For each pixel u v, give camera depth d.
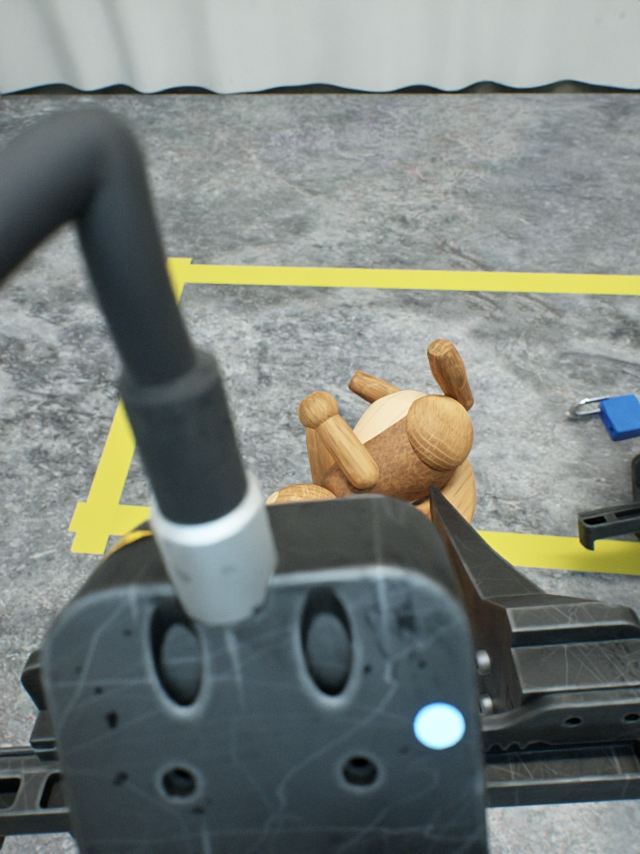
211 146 0.727
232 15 0.722
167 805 0.077
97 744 0.075
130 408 0.056
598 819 0.356
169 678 0.076
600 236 0.614
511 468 0.480
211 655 0.073
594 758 0.153
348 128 0.733
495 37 0.735
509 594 0.173
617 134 0.702
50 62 0.801
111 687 0.074
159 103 0.782
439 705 0.073
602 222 0.625
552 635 0.148
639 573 0.431
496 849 0.351
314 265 0.612
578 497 0.464
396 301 0.580
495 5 0.709
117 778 0.076
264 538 0.068
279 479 0.485
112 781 0.076
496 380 0.526
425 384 0.527
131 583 0.072
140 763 0.076
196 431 0.057
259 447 0.502
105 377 0.548
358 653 0.072
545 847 0.350
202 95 0.788
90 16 0.751
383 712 0.073
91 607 0.072
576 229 0.621
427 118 0.736
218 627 0.072
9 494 0.490
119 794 0.077
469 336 0.553
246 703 0.074
